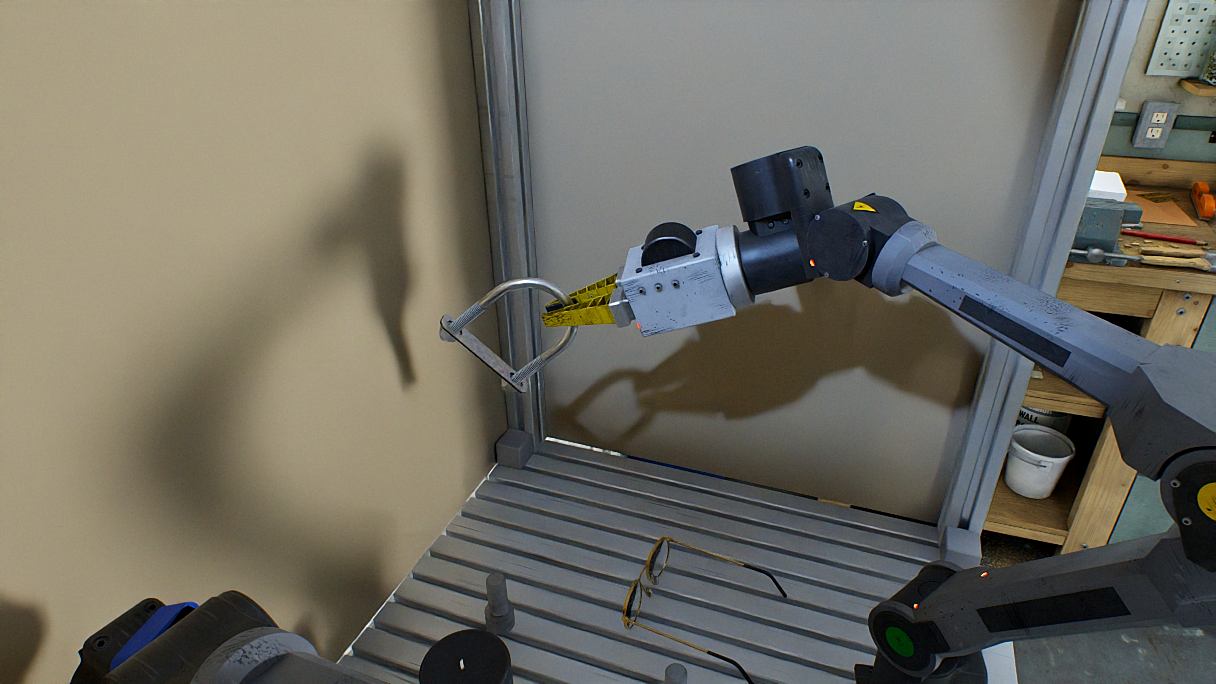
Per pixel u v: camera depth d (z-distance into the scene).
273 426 0.594
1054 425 2.066
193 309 0.505
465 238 0.827
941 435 0.837
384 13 0.638
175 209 0.479
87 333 0.438
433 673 0.605
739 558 0.847
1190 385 0.406
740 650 0.739
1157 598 0.441
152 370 0.483
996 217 0.711
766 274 0.609
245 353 0.554
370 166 0.654
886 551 0.856
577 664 0.725
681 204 0.817
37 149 0.396
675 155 0.794
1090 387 0.439
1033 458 1.912
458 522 0.900
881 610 0.609
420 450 0.810
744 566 0.800
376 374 0.712
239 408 0.557
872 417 0.857
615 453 2.148
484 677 0.602
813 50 0.699
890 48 0.676
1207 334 1.555
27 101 0.387
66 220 0.416
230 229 0.523
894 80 0.687
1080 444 2.143
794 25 0.695
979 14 0.641
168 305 0.486
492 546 0.875
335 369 0.654
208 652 0.316
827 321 0.821
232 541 0.573
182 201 0.483
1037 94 0.653
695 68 0.744
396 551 0.798
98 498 0.462
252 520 0.589
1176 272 1.474
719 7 0.710
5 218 0.387
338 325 0.648
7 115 0.380
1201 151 1.910
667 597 0.813
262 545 0.604
